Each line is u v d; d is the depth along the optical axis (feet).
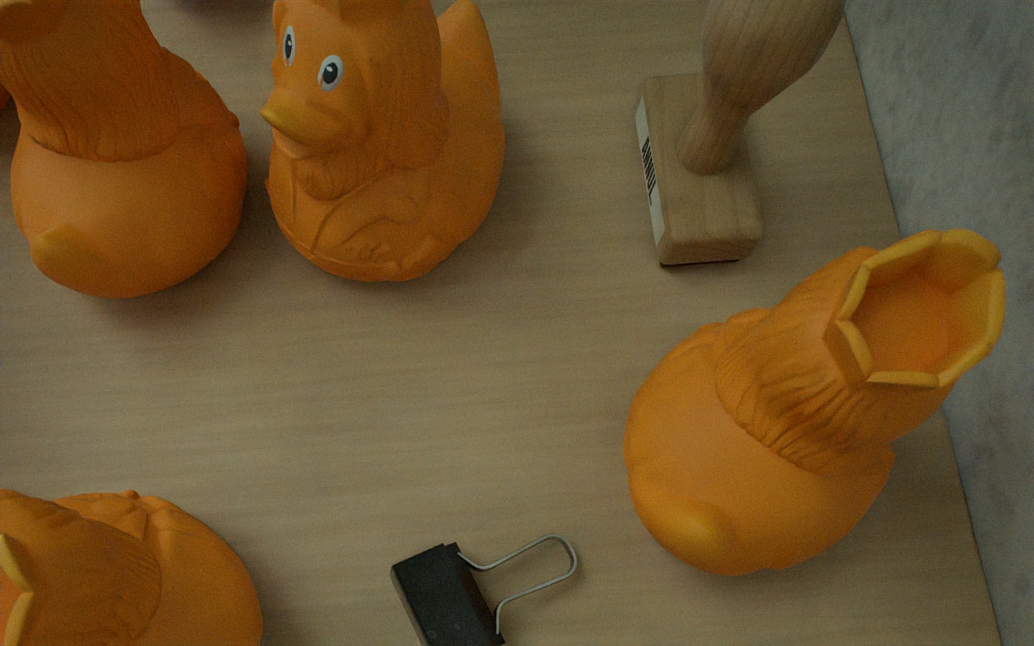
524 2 0.815
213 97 0.694
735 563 0.574
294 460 0.699
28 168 0.638
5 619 0.421
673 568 0.669
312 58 0.519
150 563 0.537
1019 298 0.611
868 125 0.772
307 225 0.656
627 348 0.719
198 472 0.698
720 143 0.661
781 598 0.661
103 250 0.640
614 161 0.767
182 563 0.568
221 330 0.731
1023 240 0.603
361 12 0.502
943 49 0.675
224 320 0.733
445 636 0.602
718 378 0.567
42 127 0.605
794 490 0.556
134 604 0.516
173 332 0.731
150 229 0.647
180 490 0.694
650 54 0.797
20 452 0.706
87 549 0.461
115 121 0.595
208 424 0.709
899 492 0.681
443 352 0.721
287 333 0.729
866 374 0.420
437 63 0.556
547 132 0.777
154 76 0.601
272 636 0.662
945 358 0.431
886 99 0.759
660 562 0.671
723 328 0.613
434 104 0.588
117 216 0.632
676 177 0.698
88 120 0.586
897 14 0.733
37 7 0.494
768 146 0.768
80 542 0.459
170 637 0.539
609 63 0.795
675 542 0.569
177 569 0.562
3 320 0.738
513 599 0.640
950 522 0.674
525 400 0.709
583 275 0.738
